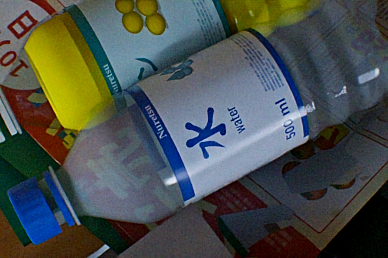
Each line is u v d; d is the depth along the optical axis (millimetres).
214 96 390
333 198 424
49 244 605
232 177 407
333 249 432
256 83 393
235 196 440
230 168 399
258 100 392
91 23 418
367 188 419
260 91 392
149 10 420
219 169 396
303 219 425
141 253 396
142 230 436
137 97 395
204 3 424
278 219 430
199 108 388
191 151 387
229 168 399
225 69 396
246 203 437
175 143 385
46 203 391
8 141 477
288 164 444
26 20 492
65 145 461
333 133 450
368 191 418
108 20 418
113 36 416
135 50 418
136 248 398
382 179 419
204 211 440
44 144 462
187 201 403
